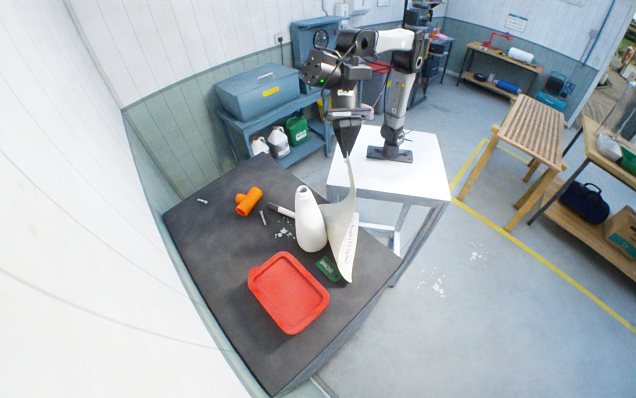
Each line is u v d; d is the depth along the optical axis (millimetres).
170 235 667
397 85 647
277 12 1547
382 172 826
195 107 1557
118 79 1069
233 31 1419
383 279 551
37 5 294
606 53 1799
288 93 1583
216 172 2029
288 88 1556
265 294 474
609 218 1414
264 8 1459
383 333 1264
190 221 688
